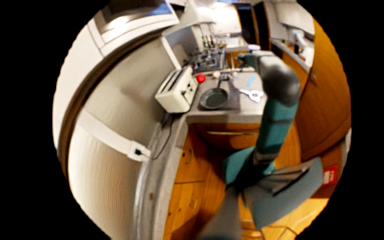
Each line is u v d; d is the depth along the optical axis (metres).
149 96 0.558
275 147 0.223
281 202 0.092
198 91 0.776
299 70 0.740
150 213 0.321
